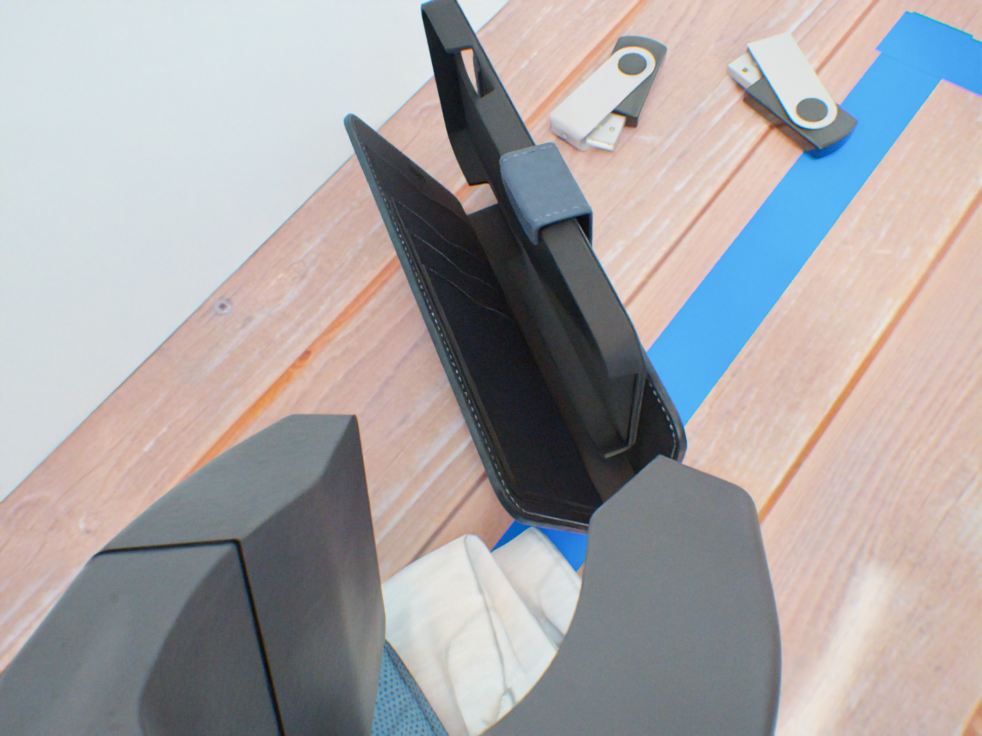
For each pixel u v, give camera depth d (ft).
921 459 0.912
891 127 1.104
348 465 0.482
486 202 1.119
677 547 0.375
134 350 1.039
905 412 0.936
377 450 0.981
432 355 1.028
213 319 1.083
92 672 0.307
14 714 0.293
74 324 0.939
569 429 0.960
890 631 0.840
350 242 1.114
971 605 0.843
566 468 0.850
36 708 0.295
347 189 1.153
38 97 0.759
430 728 0.750
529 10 1.265
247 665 0.396
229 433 1.010
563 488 0.809
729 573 0.361
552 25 1.247
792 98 1.099
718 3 1.232
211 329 1.077
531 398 0.879
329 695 0.481
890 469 0.910
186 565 0.355
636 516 0.395
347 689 0.500
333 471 0.447
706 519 0.399
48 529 0.981
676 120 1.146
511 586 0.818
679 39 1.209
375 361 1.032
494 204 1.111
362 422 0.999
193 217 0.996
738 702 0.294
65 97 0.780
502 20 1.262
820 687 0.825
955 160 1.073
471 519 0.934
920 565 0.865
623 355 0.676
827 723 0.811
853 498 0.901
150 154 0.894
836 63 1.161
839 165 1.087
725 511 0.407
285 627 0.423
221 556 0.361
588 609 0.332
